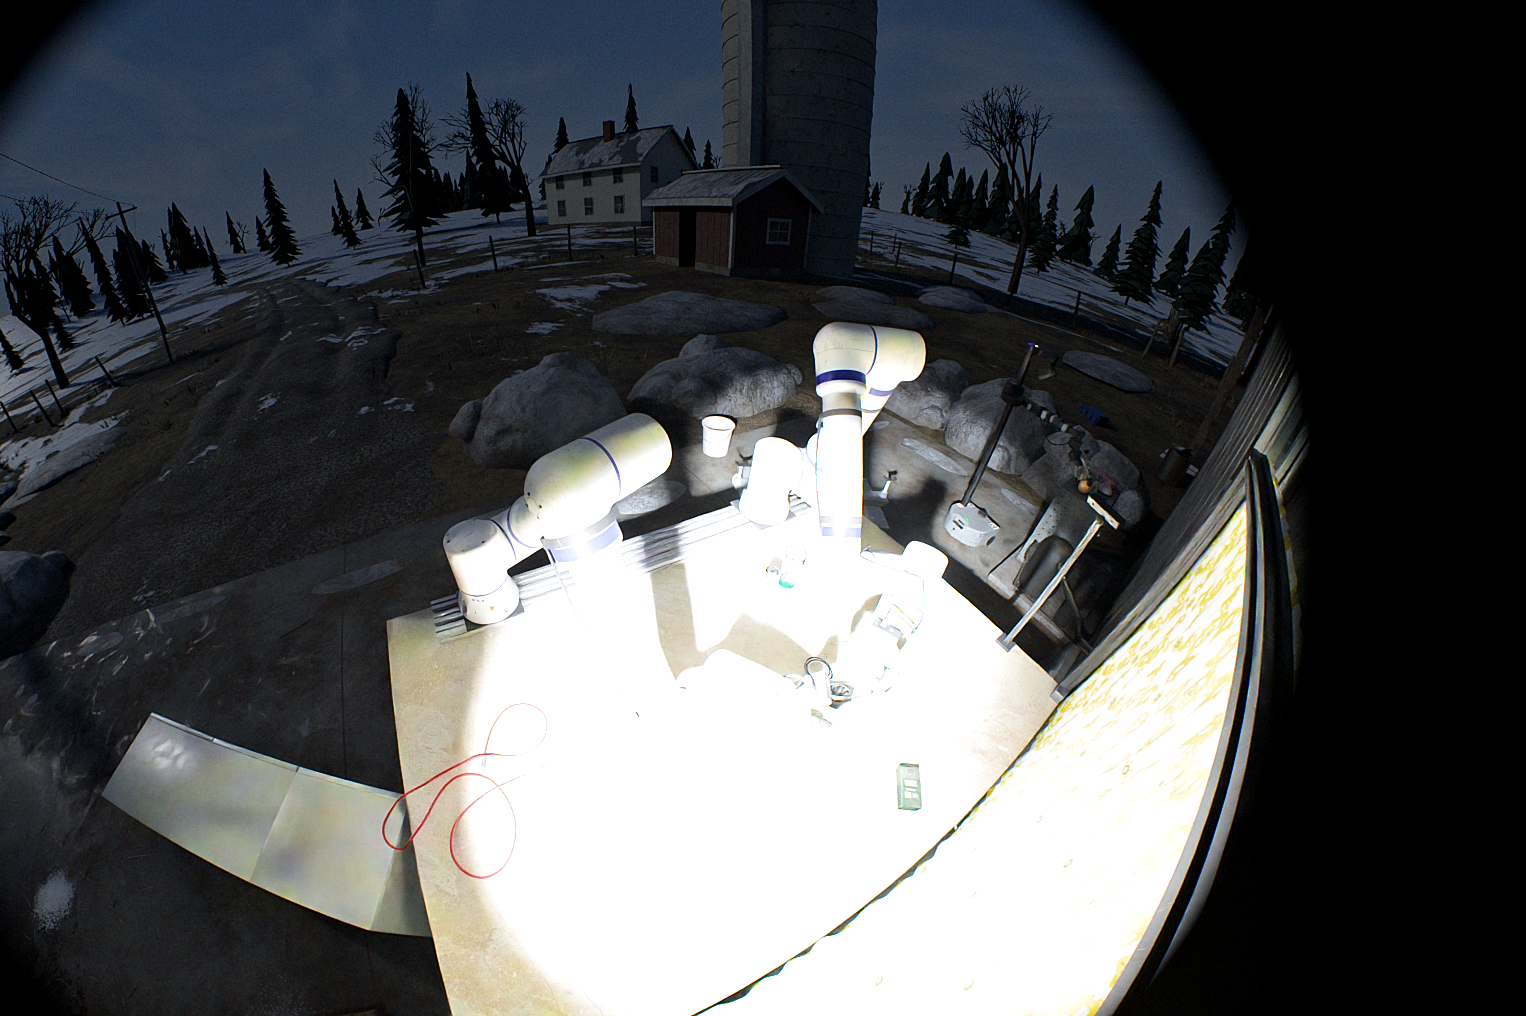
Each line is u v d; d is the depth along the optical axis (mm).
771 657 1198
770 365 4249
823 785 891
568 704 1139
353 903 756
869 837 772
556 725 1092
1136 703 401
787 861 769
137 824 1352
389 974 1068
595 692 1163
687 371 4101
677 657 1231
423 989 1038
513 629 1351
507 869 810
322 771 1698
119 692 1942
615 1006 580
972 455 3396
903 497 2995
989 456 2333
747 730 1034
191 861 1280
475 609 1292
